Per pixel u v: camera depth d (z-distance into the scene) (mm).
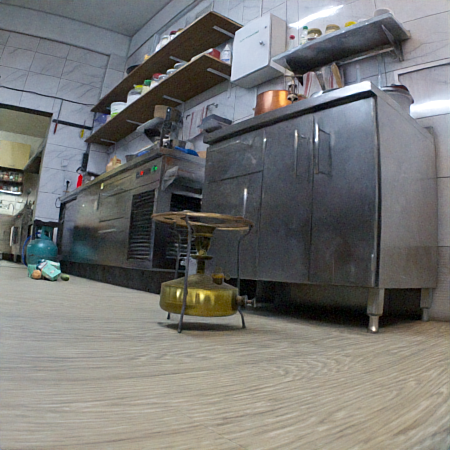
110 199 2708
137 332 875
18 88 3624
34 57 3711
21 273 2781
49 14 3709
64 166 4101
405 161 1209
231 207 1562
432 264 1368
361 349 822
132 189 2414
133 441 299
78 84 4162
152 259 2101
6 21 3315
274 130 1414
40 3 3447
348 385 530
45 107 3892
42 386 396
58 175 4062
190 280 1008
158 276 2144
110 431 312
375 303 1074
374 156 1075
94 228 2930
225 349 773
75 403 366
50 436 271
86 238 3072
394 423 364
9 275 2338
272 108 1732
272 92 1749
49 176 3985
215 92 2789
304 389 510
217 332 988
